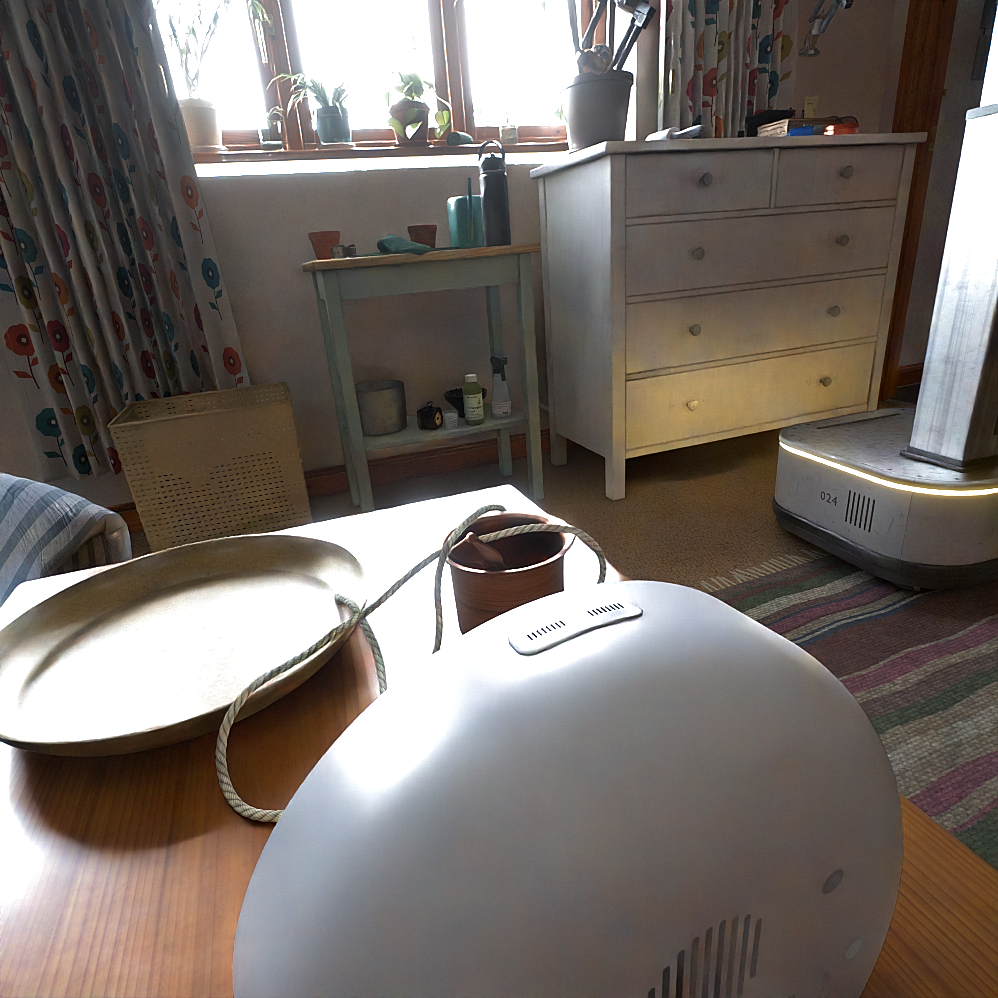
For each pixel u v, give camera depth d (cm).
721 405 191.1
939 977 20.3
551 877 10.9
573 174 172.7
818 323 193.7
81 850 27.6
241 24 169.0
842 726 14.4
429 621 42.9
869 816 14.5
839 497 132.5
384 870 11.4
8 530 65.2
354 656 39.7
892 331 259.9
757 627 16.0
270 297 189.2
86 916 24.6
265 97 189.4
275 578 49.4
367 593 41.0
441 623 37.0
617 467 185.0
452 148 192.1
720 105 208.2
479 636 14.8
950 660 107.4
